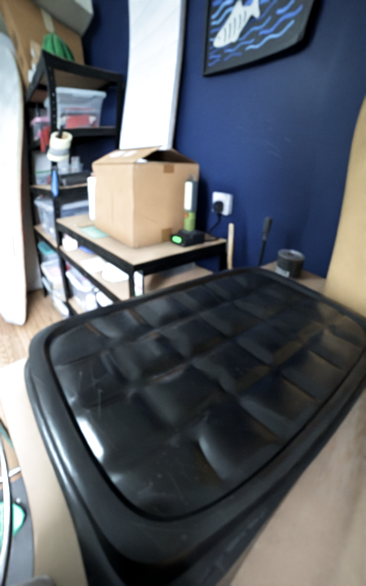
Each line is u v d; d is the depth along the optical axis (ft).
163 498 0.568
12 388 1.139
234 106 2.891
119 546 0.458
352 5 1.815
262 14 2.169
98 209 3.570
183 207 3.234
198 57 2.955
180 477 0.627
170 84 3.243
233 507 0.542
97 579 0.499
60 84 4.226
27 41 4.202
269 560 0.600
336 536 0.649
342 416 0.944
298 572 0.588
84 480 0.587
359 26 1.799
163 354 1.101
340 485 0.770
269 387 0.943
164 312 1.385
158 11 3.061
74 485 0.645
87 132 4.180
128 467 0.652
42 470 0.794
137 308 1.434
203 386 0.950
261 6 2.163
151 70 3.456
